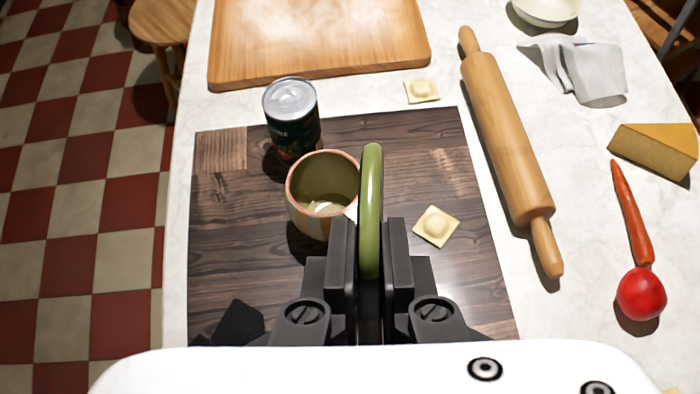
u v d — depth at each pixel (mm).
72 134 1472
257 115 677
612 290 630
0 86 1506
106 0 1829
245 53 707
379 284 154
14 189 1319
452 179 675
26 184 1339
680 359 594
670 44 1397
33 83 1545
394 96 735
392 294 123
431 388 75
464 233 637
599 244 663
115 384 65
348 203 620
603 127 773
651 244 646
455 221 639
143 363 70
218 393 68
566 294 617
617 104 805
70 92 1558
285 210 609
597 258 651
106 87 1599
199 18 758
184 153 625
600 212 690
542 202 616
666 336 608
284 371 74
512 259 630
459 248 625
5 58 1578
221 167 623
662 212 708
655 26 1508
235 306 534
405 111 722
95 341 1158
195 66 704
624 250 664
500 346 86
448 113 733
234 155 636
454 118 730
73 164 1417
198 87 685
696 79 2143
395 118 712
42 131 1452
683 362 592
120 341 1178
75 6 1785
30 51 1620
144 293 1265
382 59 743
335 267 125
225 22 735
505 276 617
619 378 82
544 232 612
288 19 757
